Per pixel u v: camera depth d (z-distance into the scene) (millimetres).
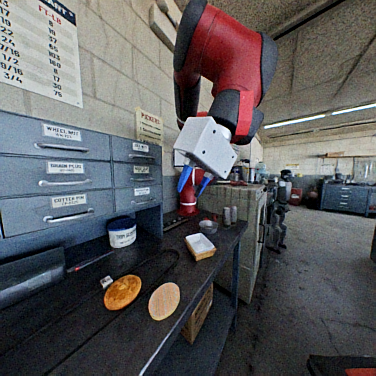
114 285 339
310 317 986
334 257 1697
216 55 201
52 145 268
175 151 954
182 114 437
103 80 603
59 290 335
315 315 1000
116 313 282
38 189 280
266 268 1490
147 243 561
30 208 272
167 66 908
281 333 886
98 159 366
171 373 592
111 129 646
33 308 291
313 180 4387
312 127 3385
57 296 319
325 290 1215
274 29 1073
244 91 195
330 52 1289
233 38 187
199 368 608
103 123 616
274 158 5088
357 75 1594
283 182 1683
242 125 203
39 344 231
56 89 480
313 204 4250
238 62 195
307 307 1059
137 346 229
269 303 1089
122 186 428
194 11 178
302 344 829
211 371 599
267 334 879
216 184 1314
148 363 210
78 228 548
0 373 197
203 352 663
